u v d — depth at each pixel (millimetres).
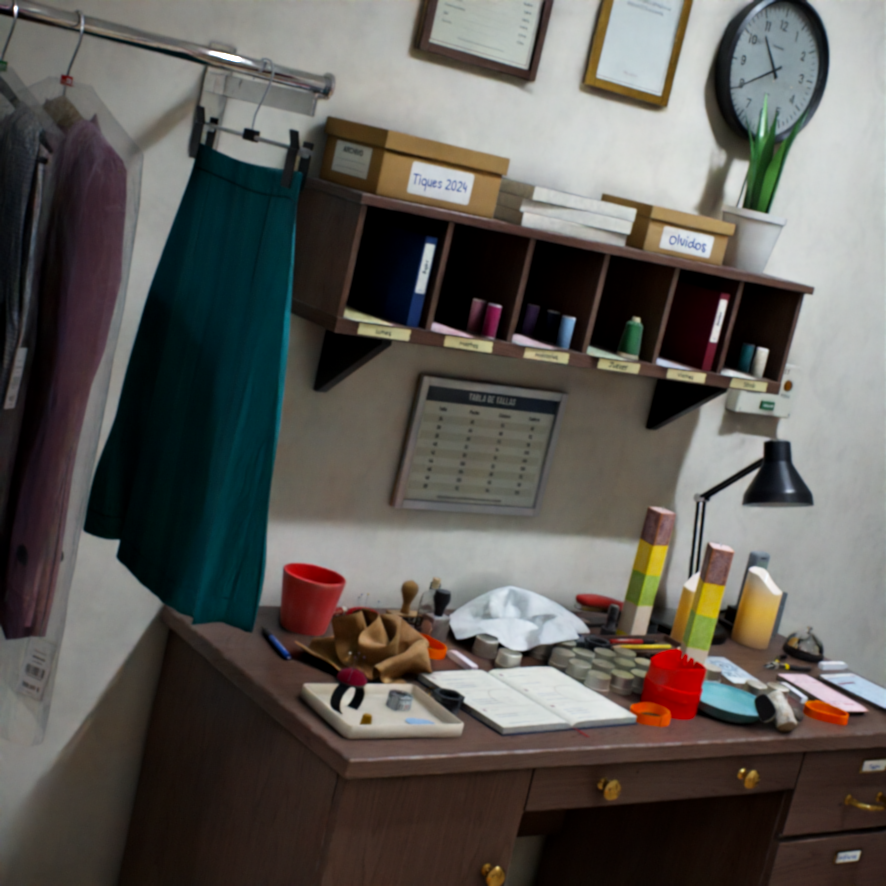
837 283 3357
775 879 2821
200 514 2178
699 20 2945
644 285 2867
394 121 2630
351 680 2297
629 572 3235
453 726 2320
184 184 2447
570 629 2811
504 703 2489
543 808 2432
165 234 2451
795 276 3278
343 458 2755
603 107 2872
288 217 2056
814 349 3372
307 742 2244
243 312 2130
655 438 3174
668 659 2726
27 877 2621
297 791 2282
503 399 2915
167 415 2273
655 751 2511
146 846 2636
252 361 2082
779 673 3069
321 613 2620
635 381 3100
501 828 2392
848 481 3555
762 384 3013
